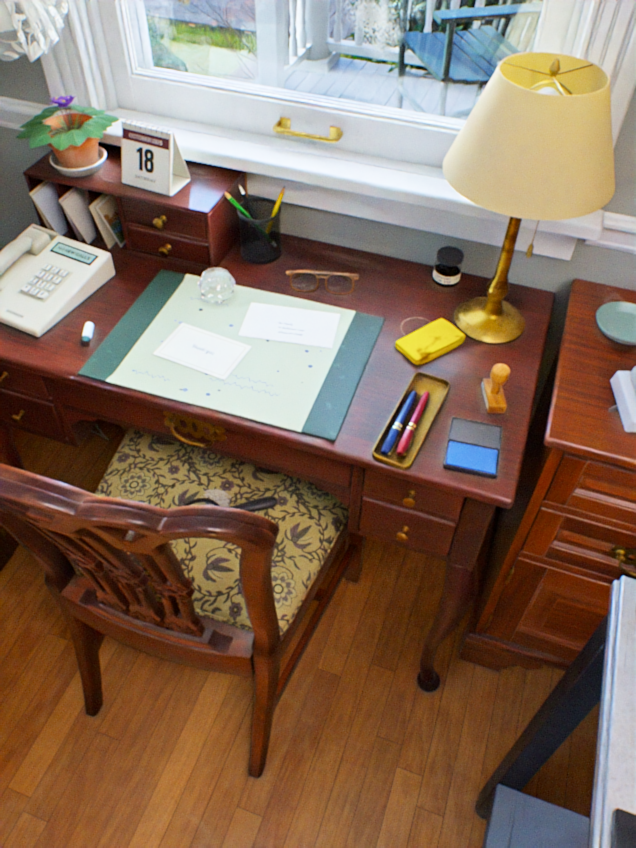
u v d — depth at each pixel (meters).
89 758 1.449
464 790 1.421
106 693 1.540
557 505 1.134
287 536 1.278
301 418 1.073
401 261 1.362
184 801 1.398
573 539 1.186
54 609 1.671
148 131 1.220
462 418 1.076
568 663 1.475
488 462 1.013
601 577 1.230
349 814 1.388
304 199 1.358
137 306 1.247
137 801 1.397
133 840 1.351
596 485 1.077
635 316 1.182
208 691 1.547
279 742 1.477
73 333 1.201
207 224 1.255
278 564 1.240
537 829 1.172
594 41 1.006
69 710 1.514
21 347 1.175
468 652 1.571
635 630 0.726
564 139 0.899
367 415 1.085
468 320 1.218
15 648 1.605
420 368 1.159
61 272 1.243
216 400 1.095
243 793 1.410
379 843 1.355
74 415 1.261
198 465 1.382
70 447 2.010
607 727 0.671
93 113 1.290
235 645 1.168
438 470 1.014
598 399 1.062
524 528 1.206
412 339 1.187
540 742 1.037
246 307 1.252
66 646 1.610
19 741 1.469
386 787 1.423
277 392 1.110
